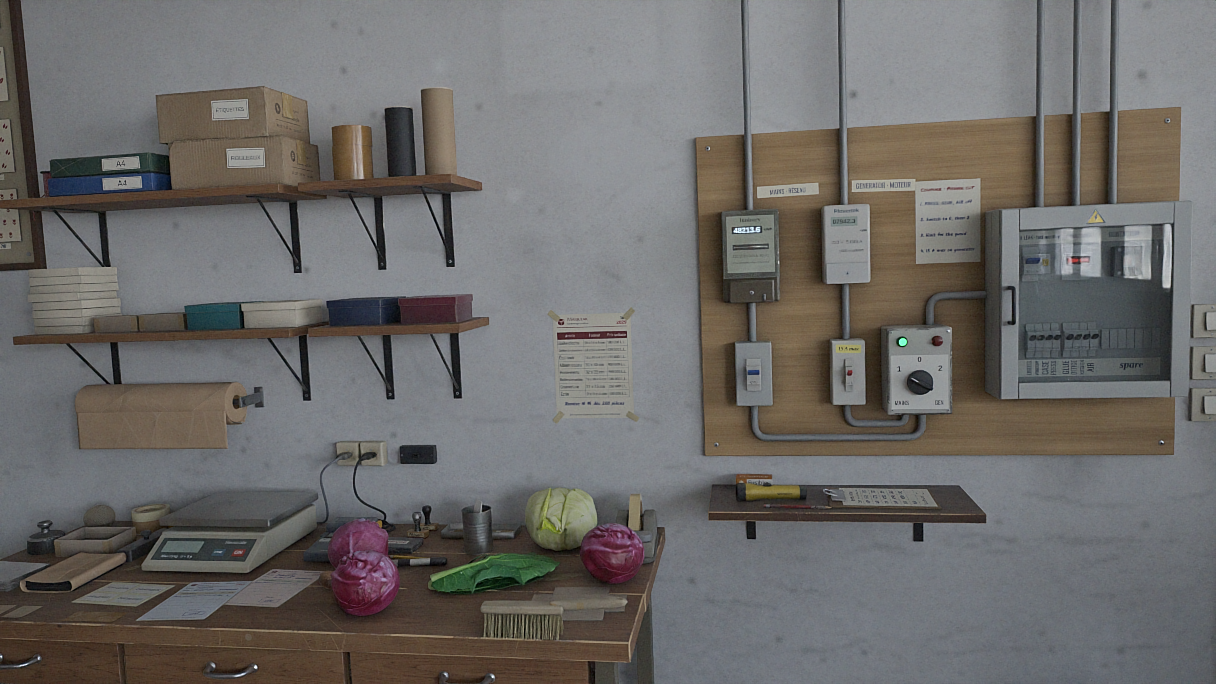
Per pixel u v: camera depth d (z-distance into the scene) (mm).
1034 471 2147
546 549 2149
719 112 2188
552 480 2354
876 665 2258
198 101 2168
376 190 2185
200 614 1815
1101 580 2146
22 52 2477
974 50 2077
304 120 2323
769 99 2165
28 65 2491
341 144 2181
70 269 2310
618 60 2217
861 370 2119
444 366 2373
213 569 2058
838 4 2085
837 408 2193
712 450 2256
